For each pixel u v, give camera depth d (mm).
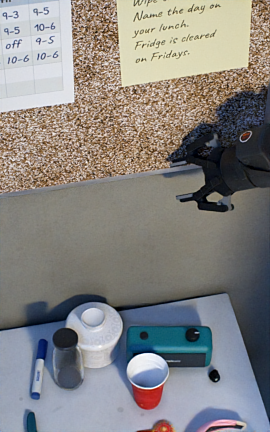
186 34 1558
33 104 1606
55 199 1824
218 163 1682
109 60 1569
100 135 1692
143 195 1865
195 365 2005
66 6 1470
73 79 1583
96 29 1516
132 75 1602
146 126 1698
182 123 1710
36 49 1520
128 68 1588
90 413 1961
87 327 1960
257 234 2028
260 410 1963
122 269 2025
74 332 1902
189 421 1948
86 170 1751
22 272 1967
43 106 1615
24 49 1516
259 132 1577
